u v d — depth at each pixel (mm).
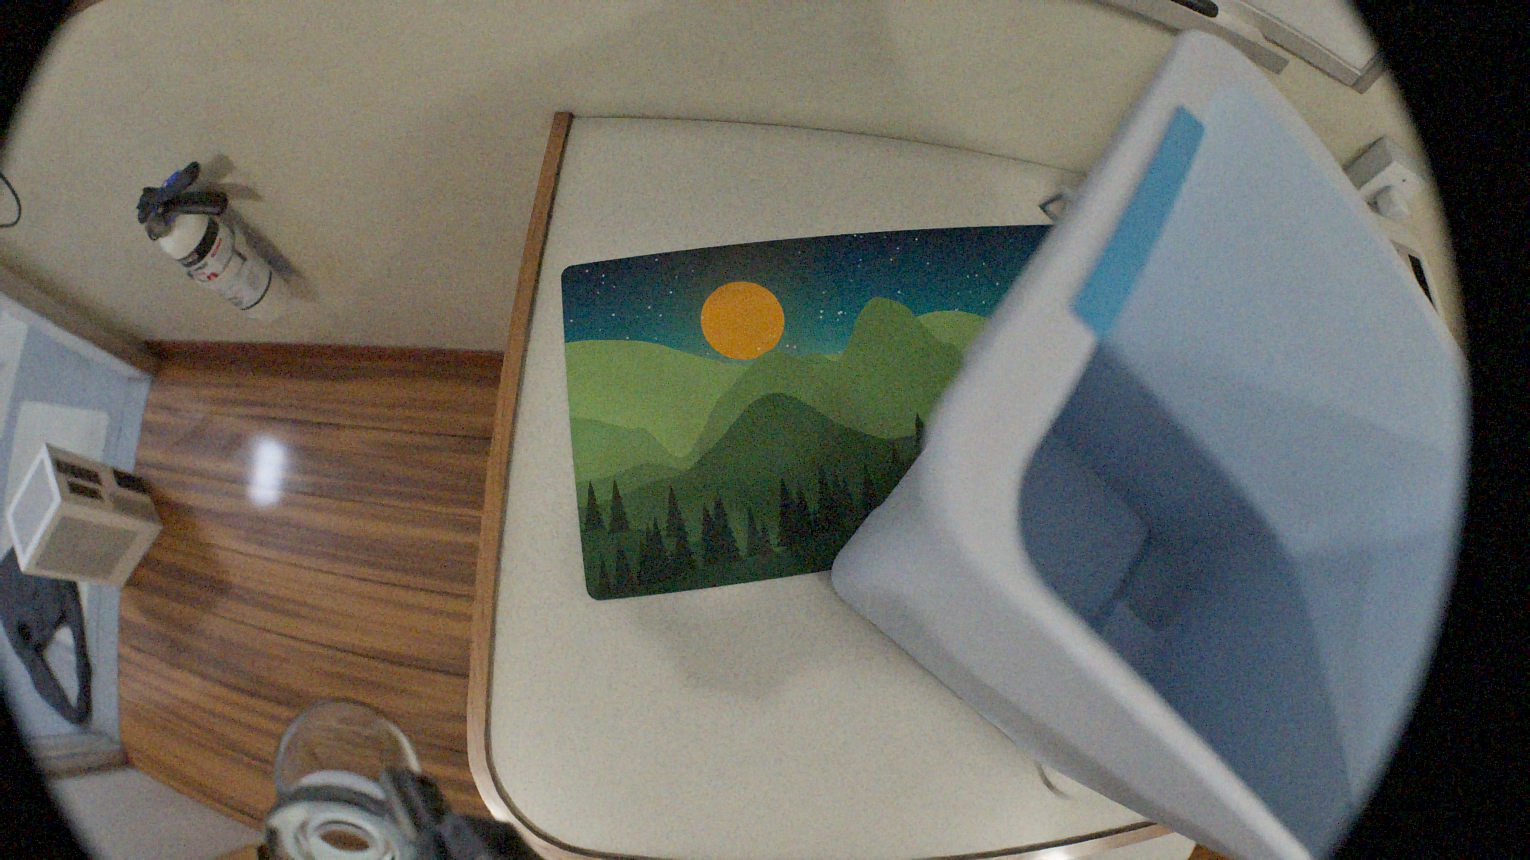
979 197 562
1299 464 298
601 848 425
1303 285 232
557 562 481
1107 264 166
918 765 442
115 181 602
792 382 515
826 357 520
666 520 488
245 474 1235
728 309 529
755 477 496
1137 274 166
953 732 448
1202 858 1008
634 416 507
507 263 883
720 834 429
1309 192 199
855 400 511
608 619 471
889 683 459
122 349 1149
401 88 529
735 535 485
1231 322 287
